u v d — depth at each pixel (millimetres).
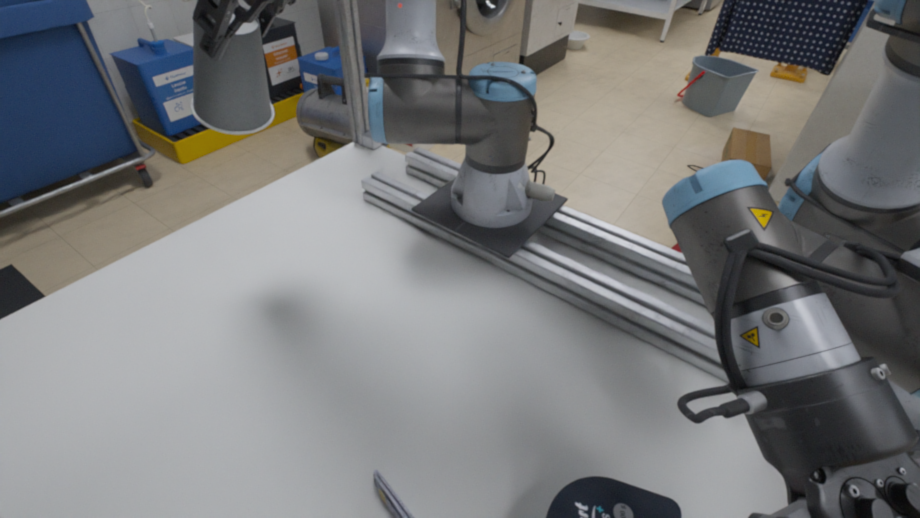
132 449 468
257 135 2572
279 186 832
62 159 1868
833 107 1780
